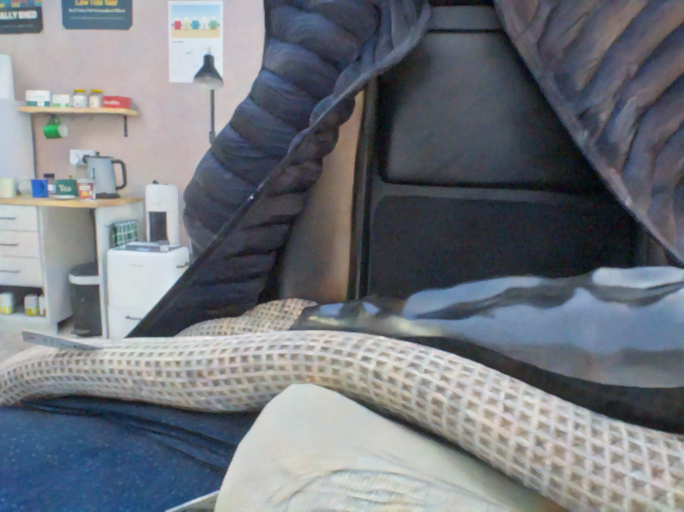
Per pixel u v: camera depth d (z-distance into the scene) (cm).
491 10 51.1
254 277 51.4
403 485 15.1
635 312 19.8
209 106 273.4
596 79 44.5
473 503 16.1
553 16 45.7
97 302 260.6
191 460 24.6
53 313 259.4
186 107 274.8
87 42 273.7
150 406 29.1
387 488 14.6
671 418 18.1
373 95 54.0
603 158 42.9
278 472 14.9
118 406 28.8
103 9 269.3
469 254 53.9
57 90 280.5
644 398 18.4
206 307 51.2
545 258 52.6
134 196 284.1
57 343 28.1
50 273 255.5
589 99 43.7
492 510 16.2
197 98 273.2
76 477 22.9
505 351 21.5
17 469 22.8
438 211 54.4
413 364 20.7
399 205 55.3
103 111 262.7
